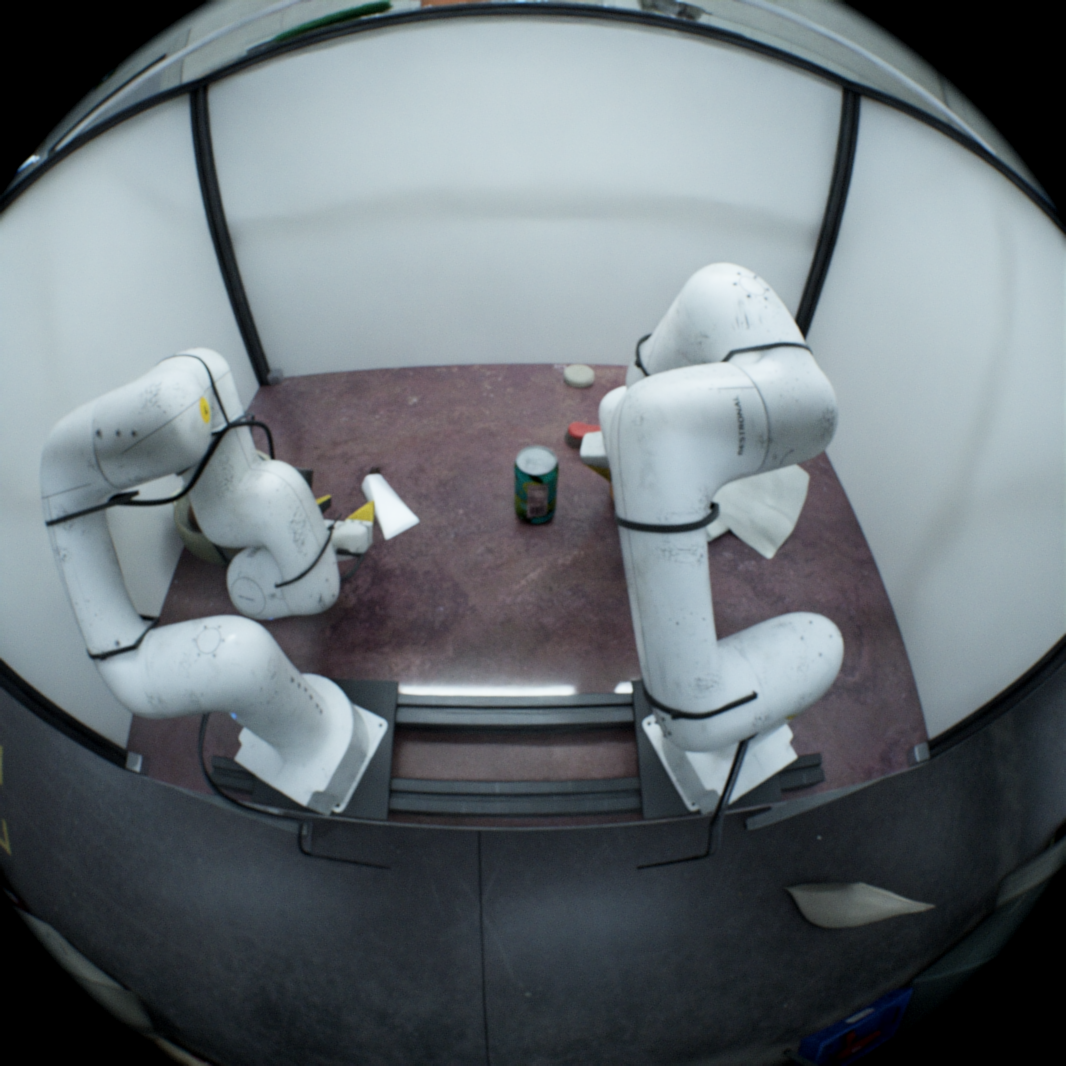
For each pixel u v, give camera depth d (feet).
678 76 1.897
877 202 2.001
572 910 3.537
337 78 1.851
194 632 1.173
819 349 3.091
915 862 3.361
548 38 1.744
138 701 1.101
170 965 2.651
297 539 1.495
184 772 1.898
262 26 2.268
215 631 1.177
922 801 3.768
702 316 1.106
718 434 0.942
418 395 3.423
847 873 3.474
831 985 2.703
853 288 2.535
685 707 1.079
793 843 3.751
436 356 3.573
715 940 3.275
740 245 2.812
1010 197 0.777
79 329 1.533
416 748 2.058
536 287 3.147
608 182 2.539
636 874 3.712
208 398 1.172
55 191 0.868
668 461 0.941
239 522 1.412
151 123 1.354
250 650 1.195
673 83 1.944
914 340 2.056
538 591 2.522
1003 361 1.386
